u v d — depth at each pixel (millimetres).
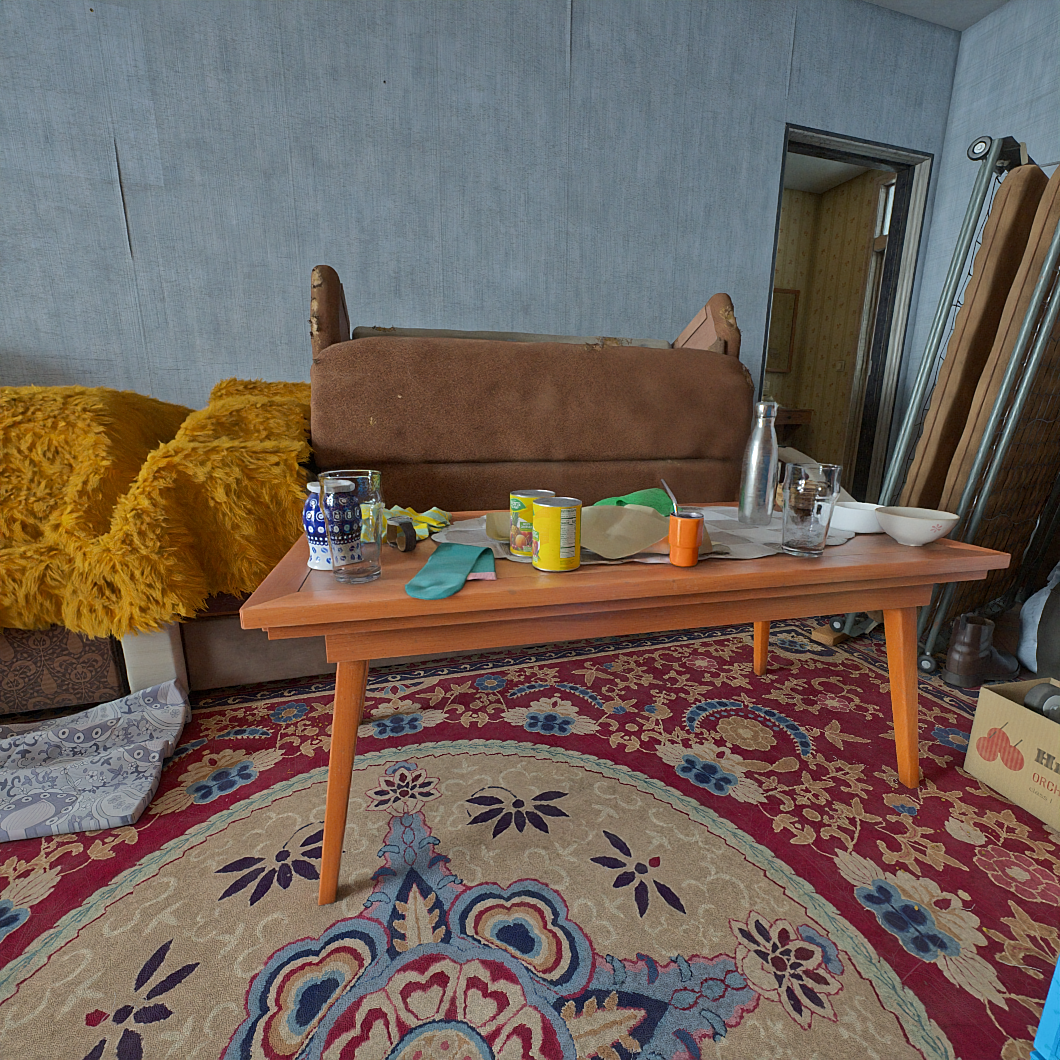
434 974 696
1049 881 843
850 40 2382
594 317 2297
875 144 2533
